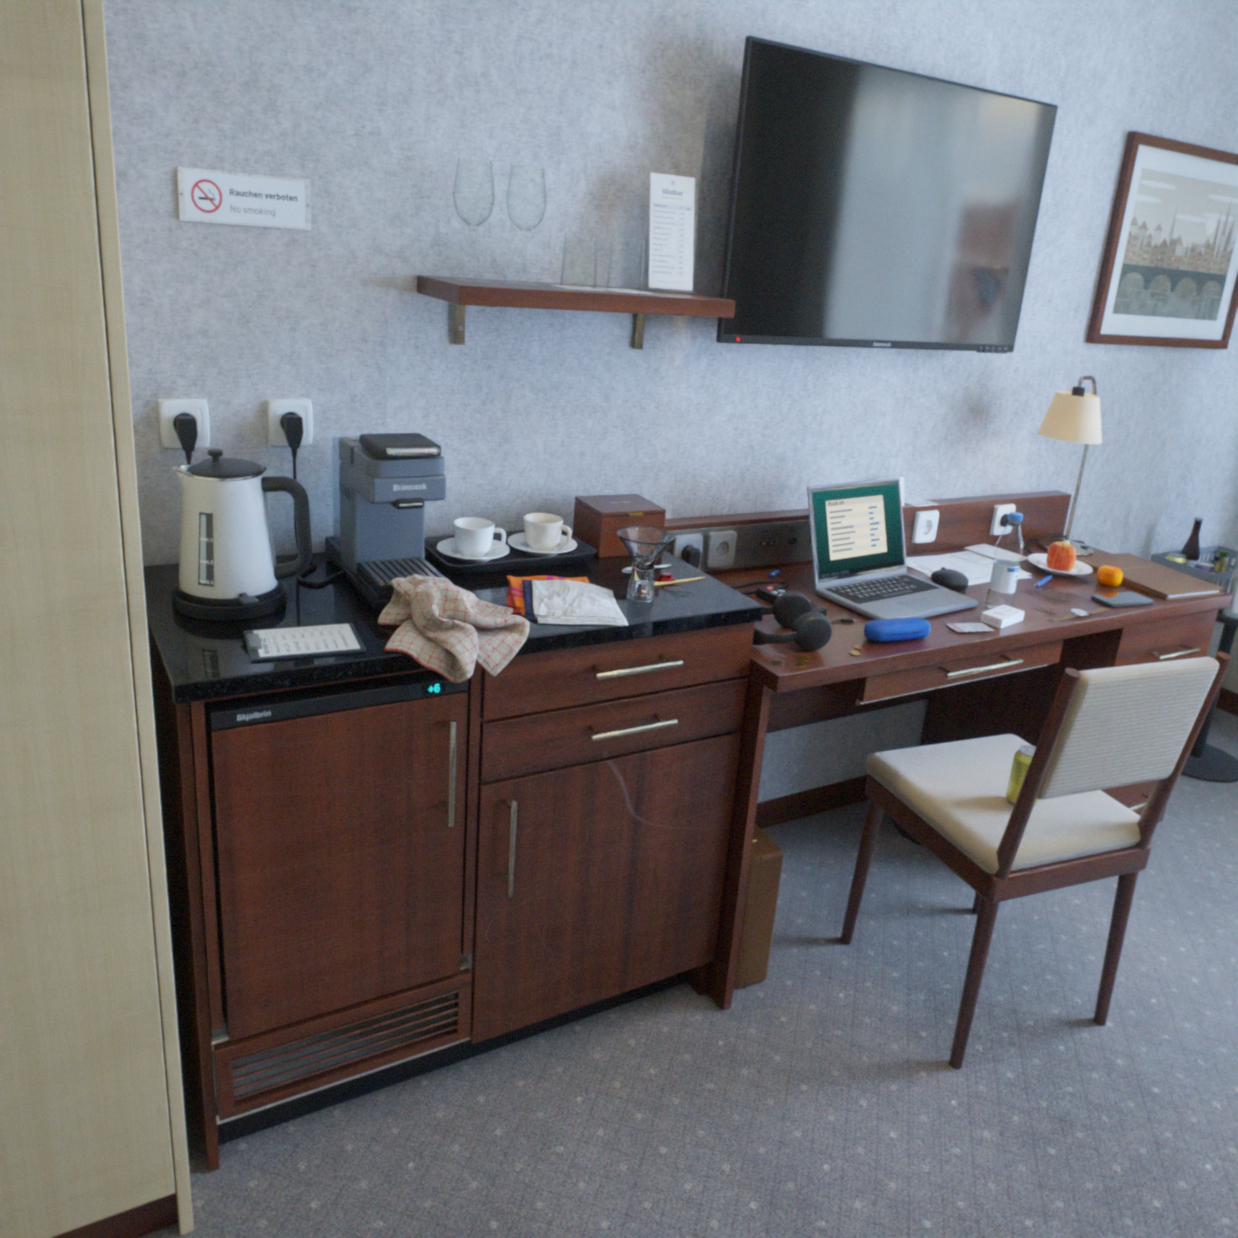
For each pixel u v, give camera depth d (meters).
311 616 1.709
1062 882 2.069
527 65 1.955
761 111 2.111
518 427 2.172
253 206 1.779
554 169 2.044
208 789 1.523
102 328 1.200
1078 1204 1.837
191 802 1.531
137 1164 1.554
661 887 2.072
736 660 1.991
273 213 1.799
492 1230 1.691
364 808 1.666
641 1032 2.144
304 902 1.660
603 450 2.296
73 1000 1.425
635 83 2.077
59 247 1.154
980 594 2.541
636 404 2.305
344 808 1.647
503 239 2.033
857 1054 2.138
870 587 2.454
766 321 2.276
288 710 1.548
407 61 1.843
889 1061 2.127
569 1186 1.782
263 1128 1.832
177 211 1.727
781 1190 1.812
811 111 2.173
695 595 1.983
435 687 1.666
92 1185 1.525
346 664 1.556
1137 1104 2.073
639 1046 2.106
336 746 1.607
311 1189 1.732
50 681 1.286
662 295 2.033
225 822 1.549
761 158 2.144
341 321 1.920
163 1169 1.580
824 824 2.987
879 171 2.312
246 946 1.630
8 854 1.322
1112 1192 1.867
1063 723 1.839
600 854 1.960
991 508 2.958
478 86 1.920
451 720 1.657
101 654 1.308
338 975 1.736
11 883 1.335
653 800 1.989
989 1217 1.796
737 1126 1.936
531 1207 1.737
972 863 2.042
